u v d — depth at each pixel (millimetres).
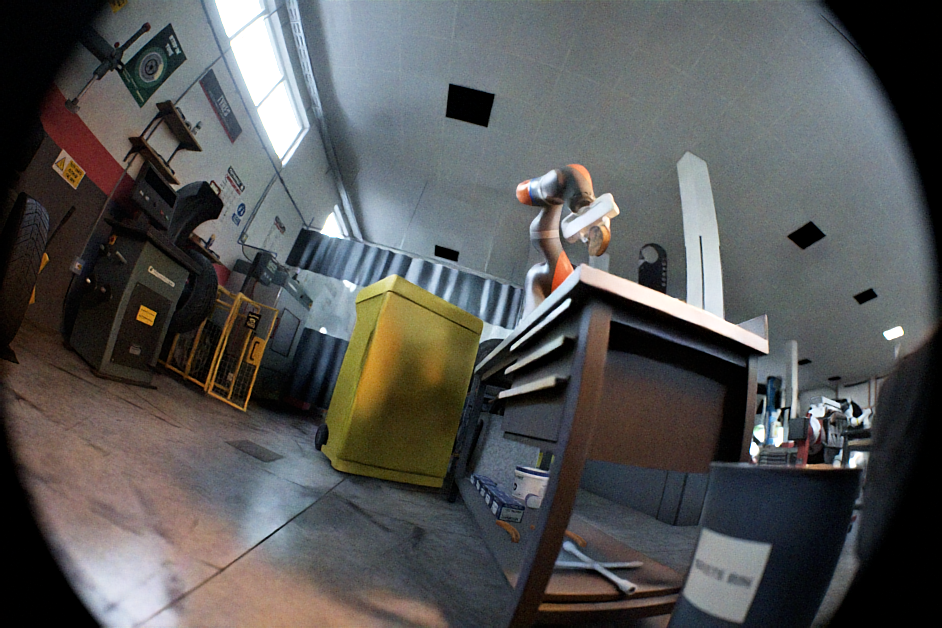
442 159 4773
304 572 626
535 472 1707
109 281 1220
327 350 4419
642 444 673
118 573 236
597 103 3124
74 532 220
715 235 2866
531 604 506
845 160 1889
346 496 1402
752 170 2944
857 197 2128
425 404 2224
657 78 2522
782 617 190
